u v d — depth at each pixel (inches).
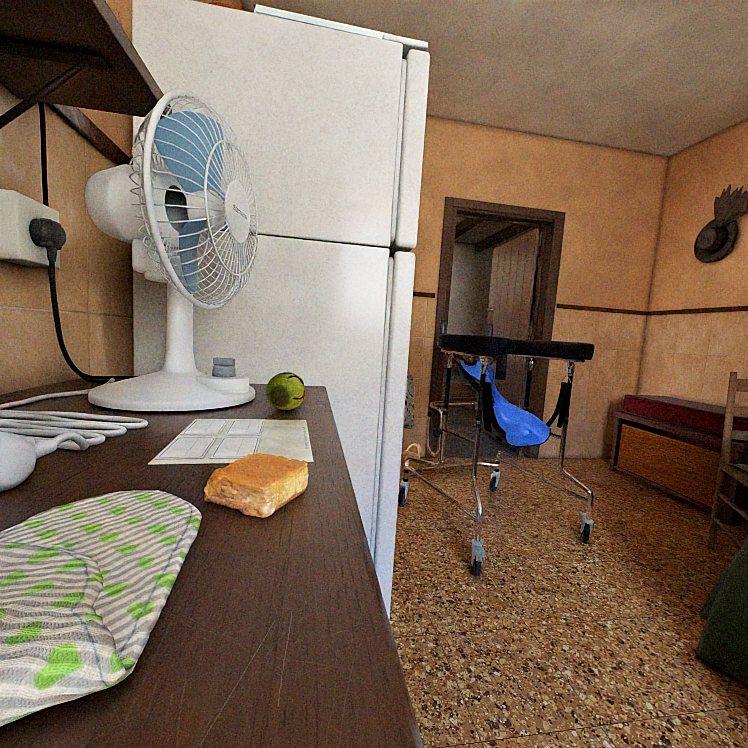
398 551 66.75
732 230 102.82
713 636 46.26
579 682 42.88
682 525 83.92
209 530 7.84
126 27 31.42
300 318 32.79
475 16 74.26
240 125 30.28
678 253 118.20
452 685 41.51
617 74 87.45
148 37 28.54
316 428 16.62
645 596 58.72
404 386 35.14
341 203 32.28
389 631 5.49
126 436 13.78
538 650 47.02
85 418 15.68
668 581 62.96
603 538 75.92
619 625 52.17
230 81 29.81
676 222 119.31
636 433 111.05
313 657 4.95
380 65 31.56
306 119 31.06
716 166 108.08
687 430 95.41
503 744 35.74
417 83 32.23
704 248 106.48
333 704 4.34
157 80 28.96
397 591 56.26
